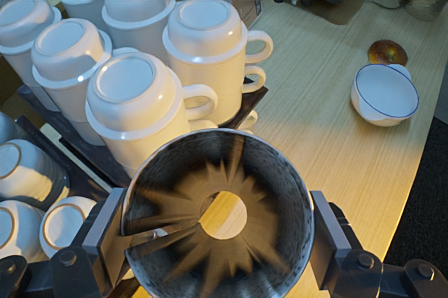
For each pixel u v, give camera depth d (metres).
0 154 0.279
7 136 0.311
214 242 0.196
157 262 0.120
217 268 0.149
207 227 0.426
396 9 0.709
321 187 0.457
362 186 0.457
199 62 0.247
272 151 0.114
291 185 0.118
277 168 0.122
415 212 1.261
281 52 0.608
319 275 0.096
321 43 0.625
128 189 0.108
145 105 0.200
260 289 0.113
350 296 0.068
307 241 0.105
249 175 0.157
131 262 0.103
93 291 0.068
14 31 0.249
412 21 0.685
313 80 0.569
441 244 1.179
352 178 0.464
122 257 0.106
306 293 0.378
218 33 0.236
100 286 0.086
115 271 0.097
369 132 0.509
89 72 0.242
